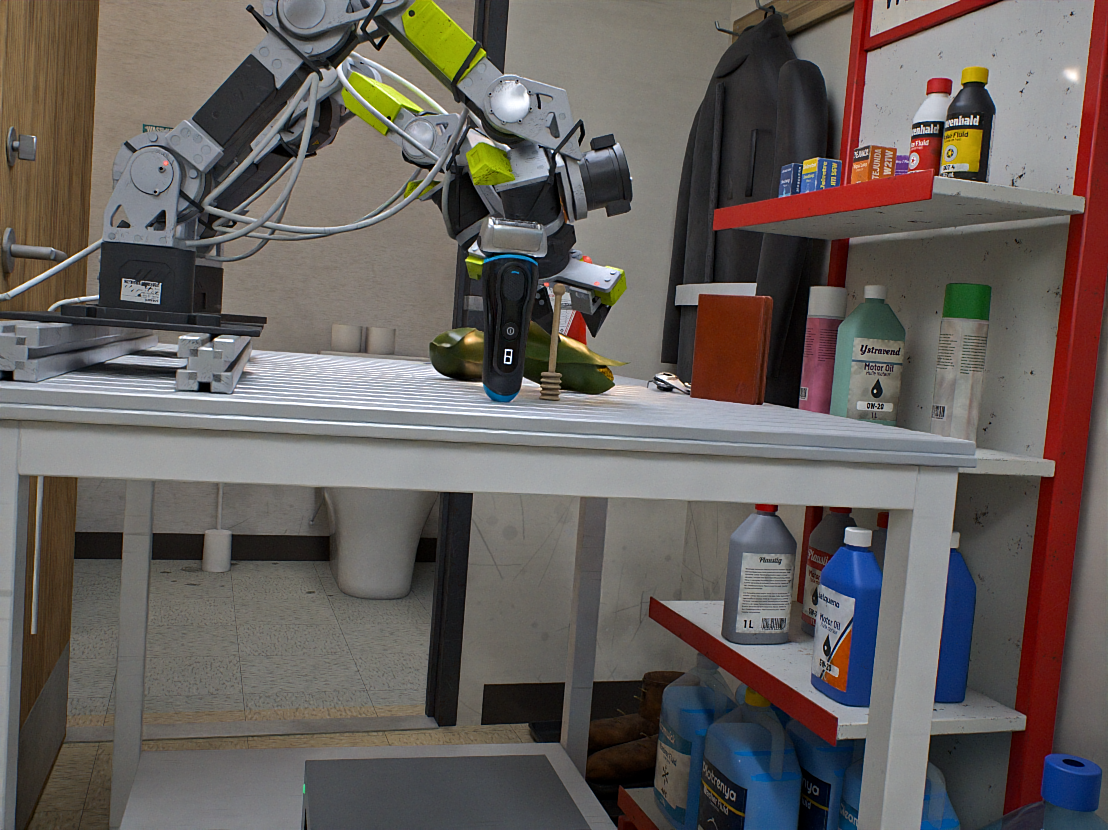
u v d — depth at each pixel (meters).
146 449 0.760
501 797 1.331
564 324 1.397
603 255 2.585
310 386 0.967
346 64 1.209
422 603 3.688
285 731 2.455
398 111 1.182
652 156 2.598
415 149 1.162
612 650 2.690
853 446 0.890
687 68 2.604
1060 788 1.262
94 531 3.943
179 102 3.892
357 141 4.093
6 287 1.498
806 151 2.054
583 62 2.525
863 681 1.473
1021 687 1.510
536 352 1.164
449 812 1.279
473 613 2.572
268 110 0.999
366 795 1.307
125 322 0.907
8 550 0.744
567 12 2.502
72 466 0.749
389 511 3.587
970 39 1.713
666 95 2.594
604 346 2.607
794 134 2.068
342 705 2.662
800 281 2.126
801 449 0.874
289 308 4.076
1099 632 1.468
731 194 2.248
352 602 3.630
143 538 1.670
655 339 2.645
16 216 1.536
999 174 1.634
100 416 0.741
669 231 2.630
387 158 4.132
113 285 0.960
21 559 0.767
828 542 1.786
